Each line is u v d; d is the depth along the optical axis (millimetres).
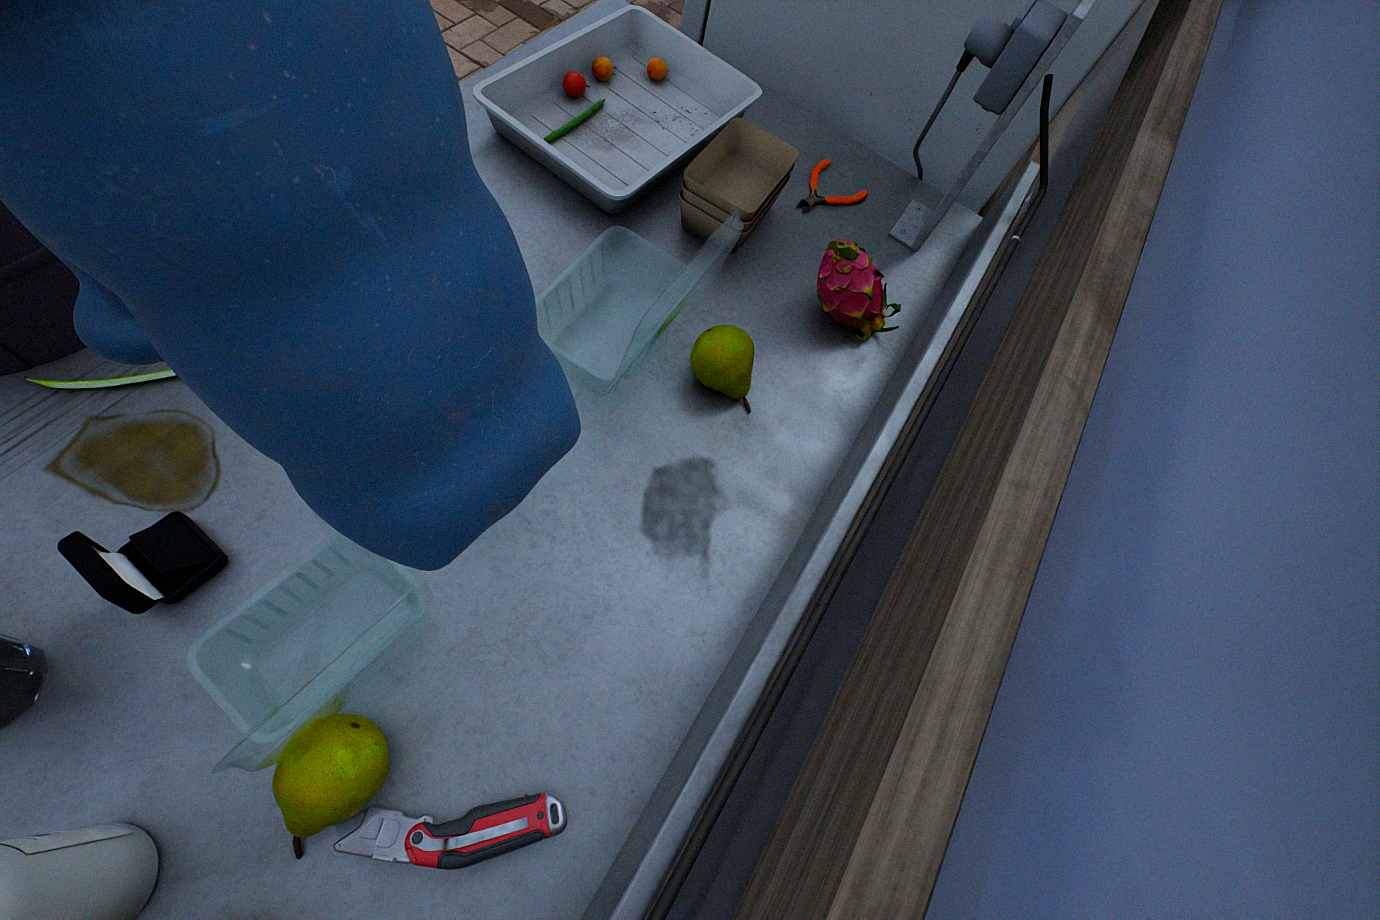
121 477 504
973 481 404
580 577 541
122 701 439
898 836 264
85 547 418
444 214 60
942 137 951
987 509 354
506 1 2355
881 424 564
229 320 53
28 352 518
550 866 444
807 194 829
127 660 450
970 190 985
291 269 51
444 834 422
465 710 478
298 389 57
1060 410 393
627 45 887
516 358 74
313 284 53
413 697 475
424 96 54
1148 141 565
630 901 363
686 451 617
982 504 366
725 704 429
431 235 60
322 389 58
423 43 53
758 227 782
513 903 431
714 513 593
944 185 1002
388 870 425
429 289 61
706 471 612
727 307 712
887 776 275
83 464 503
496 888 432
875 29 895
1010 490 357
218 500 511
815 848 293
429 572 518
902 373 648
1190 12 715
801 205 816
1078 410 397
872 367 715
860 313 687
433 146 56
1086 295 450
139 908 386
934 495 463
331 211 51
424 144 55
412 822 430
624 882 377
